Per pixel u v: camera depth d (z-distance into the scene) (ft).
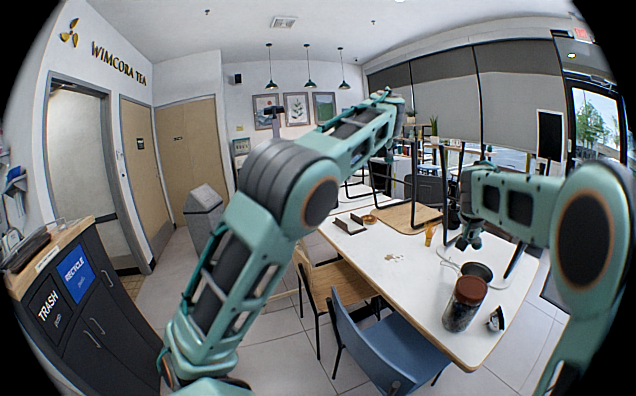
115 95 4.109
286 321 4.292
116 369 1.139
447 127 8.736
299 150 0.655
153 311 4.083
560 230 0.192
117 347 1.505
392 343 2.140
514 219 0.493
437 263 2.283
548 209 0.271
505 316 1.159
